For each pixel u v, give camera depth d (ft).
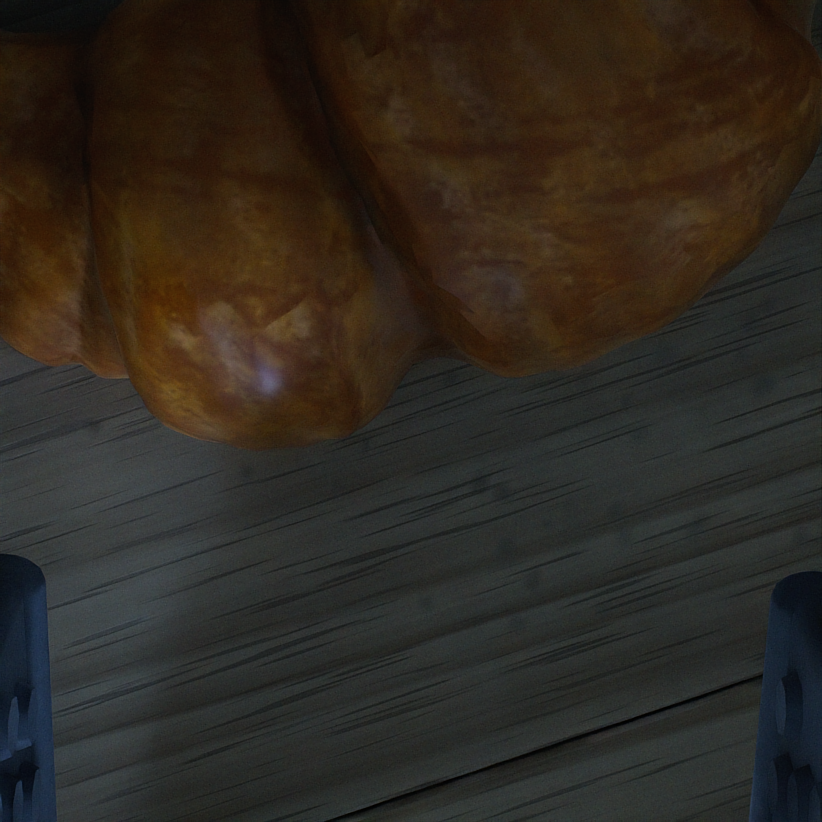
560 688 0.955
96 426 0.914
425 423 0.927
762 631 0.958
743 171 0.761
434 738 0.954
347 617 0.940
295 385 0.772
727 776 0.969
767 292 0.930
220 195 0.747
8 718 0.322
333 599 0.938
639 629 0.953
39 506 0.919
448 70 0.731
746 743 0.967
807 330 0.935
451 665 0.948
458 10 0.727
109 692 0.936
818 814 0.313
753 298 0.930
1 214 0.797
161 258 0.750
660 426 0.937
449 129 0.734
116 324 0.775
